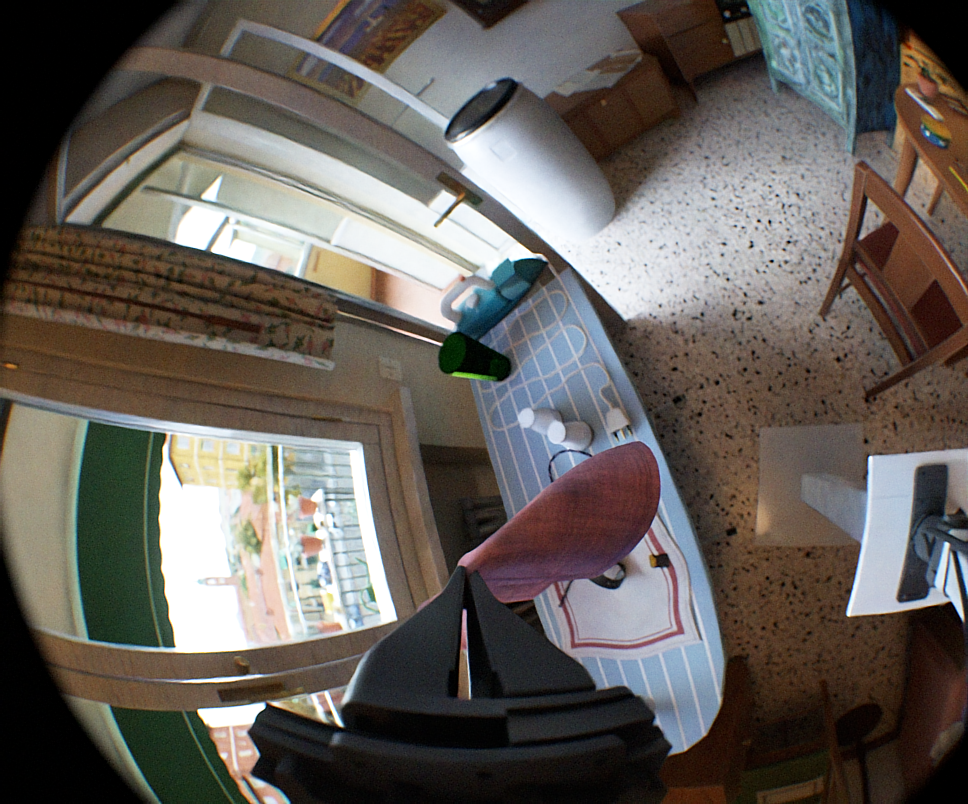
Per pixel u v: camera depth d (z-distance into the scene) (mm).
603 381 556
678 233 1293
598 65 1093
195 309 344
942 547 97
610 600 488
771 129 895
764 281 1030
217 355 464
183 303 319
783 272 970
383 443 774
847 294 777
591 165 1202
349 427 712
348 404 733
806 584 788
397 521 700
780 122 845
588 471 166
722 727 512
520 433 660
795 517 872
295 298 555
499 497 1026
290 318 548
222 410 453
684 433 1222
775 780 292
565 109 1204
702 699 340
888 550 204
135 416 269
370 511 660
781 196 937
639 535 164
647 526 164
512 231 790
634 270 1435
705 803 267
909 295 300
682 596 413
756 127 953
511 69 1131
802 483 866
